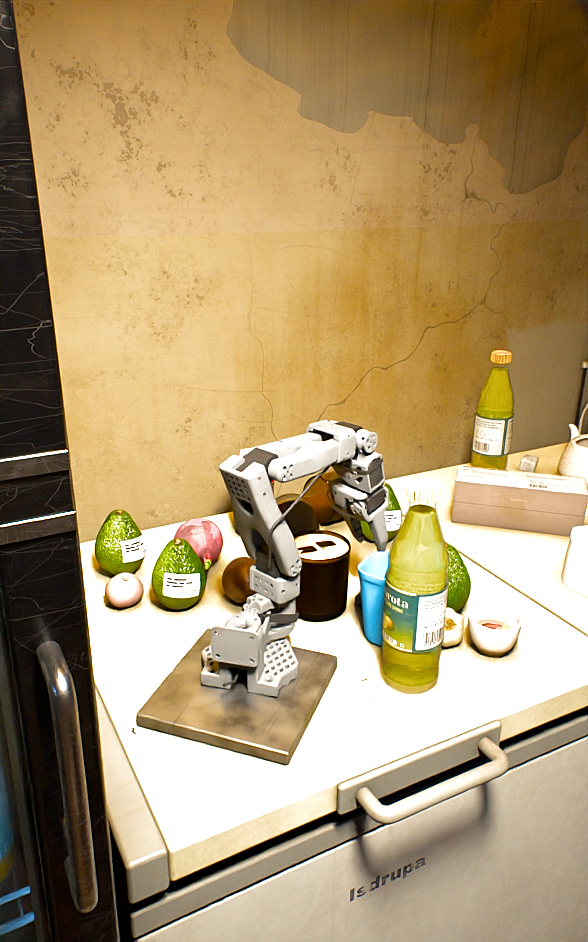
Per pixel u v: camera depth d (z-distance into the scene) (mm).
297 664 836
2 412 426
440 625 812
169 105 1092
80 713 519
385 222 1322
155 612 986
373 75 1218
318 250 1280
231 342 1262
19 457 437
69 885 541
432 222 1367
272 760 741
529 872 966
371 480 881
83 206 1084
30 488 449
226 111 1132
